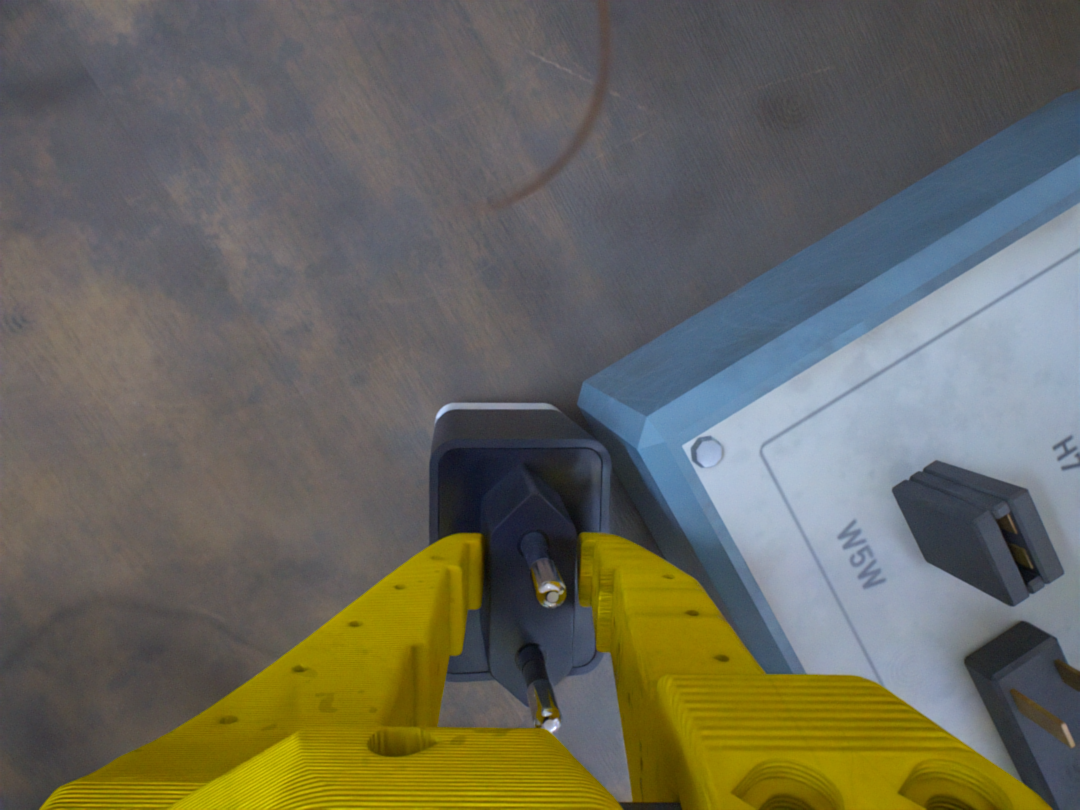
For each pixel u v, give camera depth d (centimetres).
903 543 12.5
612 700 19.5
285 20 16.0
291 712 6.7
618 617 9.6
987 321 12.2
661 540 16.6
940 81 18.5
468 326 17.5
